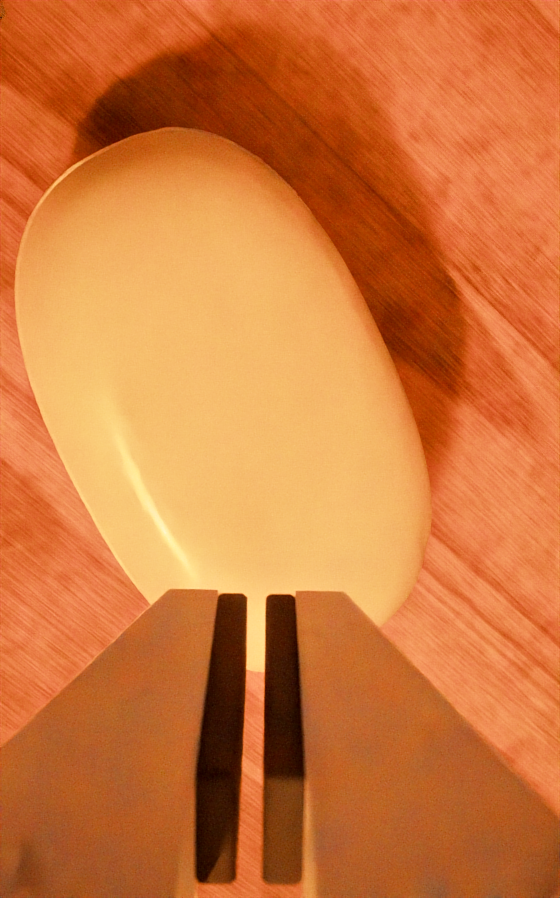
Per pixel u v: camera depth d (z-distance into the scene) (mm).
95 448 230
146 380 227
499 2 273
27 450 254
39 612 257
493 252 277
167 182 227
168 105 255
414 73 269
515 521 284
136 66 253
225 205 229
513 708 289
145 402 228
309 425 237
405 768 68
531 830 61
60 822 61
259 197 232
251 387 233
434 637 282
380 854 59
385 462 242
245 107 260
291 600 100
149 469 230
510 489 283
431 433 277
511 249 278
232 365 231
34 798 64
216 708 79
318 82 263
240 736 78
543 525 287
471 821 62
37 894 54
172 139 233
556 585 289
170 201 227
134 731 73
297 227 235
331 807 63
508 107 275
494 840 60
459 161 273
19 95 247
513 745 289
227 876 71
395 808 63
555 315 283
